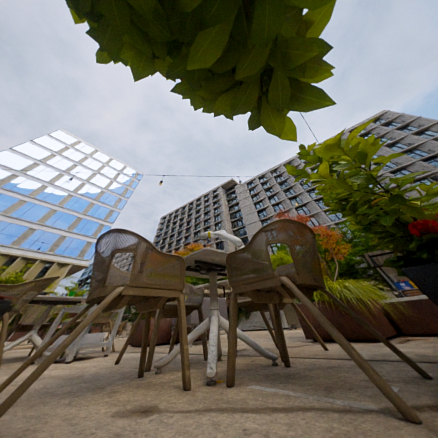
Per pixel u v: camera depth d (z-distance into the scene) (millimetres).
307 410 447
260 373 814
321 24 307
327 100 298
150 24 242
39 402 629
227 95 355
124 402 578
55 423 467
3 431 443
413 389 530
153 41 377
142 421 447
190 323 2408
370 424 371
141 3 183
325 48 272
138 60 426
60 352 527
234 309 855
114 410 522
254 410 466
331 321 1821
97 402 593
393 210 857
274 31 172
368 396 503
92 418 481
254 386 645
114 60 589
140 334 2843
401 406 384
